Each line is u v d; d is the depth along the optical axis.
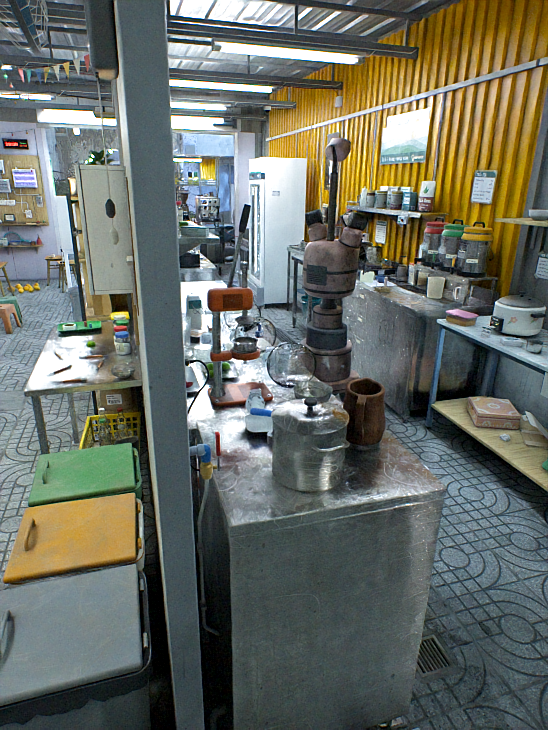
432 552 1.261
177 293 0.740
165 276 0.726
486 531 2.415
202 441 1.394
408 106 4.204
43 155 7.709
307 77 6.323
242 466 1.269
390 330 3.523
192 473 1.665
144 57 0.624
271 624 1.182
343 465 1.209
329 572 1.178
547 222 2.677
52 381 2.089
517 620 1.921
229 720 1.346
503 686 1.667
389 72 4.438
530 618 1.931
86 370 2.216
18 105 7.142
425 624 1.897
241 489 1.174
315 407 1.201
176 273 0.730
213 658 1.636
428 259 3.670
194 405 1.748
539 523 2.479
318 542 1.134
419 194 4.154
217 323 1.698
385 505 1.155
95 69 0.883
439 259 3.524
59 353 2.427
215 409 1.720
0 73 6.977
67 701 1.075
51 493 1.697
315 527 1.115
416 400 3.452
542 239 2.968
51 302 6.775
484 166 3.383
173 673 1.010
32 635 1.167
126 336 2.402
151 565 2.166
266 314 6.338
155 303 0.736
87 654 1.123
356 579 1.214
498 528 2.437
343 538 1.153
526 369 3.176
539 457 2.704
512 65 3.069
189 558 0.919
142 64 0.626
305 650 1.250
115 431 3.179
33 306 6.547
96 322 2.929
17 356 4.692
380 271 4.316
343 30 4.430
